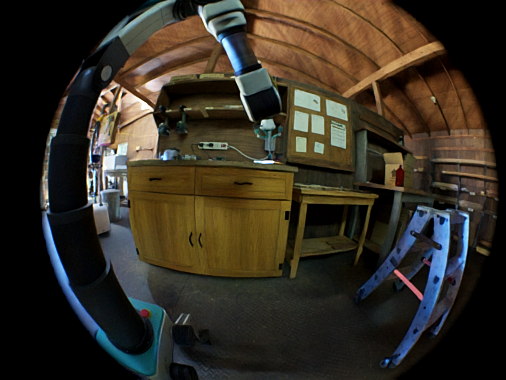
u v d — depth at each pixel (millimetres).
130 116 2654
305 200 948
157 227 753
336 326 509
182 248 801
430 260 821
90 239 89
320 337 449
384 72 1131
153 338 126
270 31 1312
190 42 1245
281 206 871
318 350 360
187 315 355
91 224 101
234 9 104
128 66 917
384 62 1053
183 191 758
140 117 3061
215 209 812
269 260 914
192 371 94
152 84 1970
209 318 549
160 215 750
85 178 93
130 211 691
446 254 175
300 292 866
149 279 683
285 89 1039
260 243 886
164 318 223
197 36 1189
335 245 1188
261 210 860
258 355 349
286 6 665
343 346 346
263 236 883
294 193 1054
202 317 541
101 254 114
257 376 213
